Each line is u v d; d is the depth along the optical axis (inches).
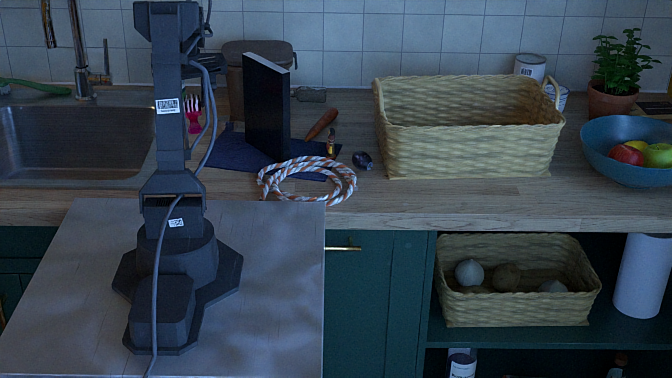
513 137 65.30
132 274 52.24
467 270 78.10
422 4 78.72
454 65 81.94
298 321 49.05
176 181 49.45
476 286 76.22
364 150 71.26
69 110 78.22
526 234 80.39
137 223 58.08
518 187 66.14
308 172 67.34
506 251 81.09
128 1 78.33
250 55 67.37
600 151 69.78
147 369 44.82
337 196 64.38
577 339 73.31
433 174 66.69
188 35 48.69
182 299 47.29
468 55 81.41
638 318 76.05
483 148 65.47
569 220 62.84
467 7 78.90
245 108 70.02
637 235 72.68
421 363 73.31
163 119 48.84
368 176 67.26
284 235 57.09
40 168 80.84
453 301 72.71
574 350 92.58
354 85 82.95
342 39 80.45
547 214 62.63
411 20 79.52
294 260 54.51
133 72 82.03
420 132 64.08
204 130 51.01
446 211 62.73
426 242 65.68
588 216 62.67
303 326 48.66
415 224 62.91
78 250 55.05
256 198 63.89
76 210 59.43
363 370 73.05
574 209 63.34
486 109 74.69
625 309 76.31
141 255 50.32
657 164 65.29
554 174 68.14
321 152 70.45
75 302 50.23
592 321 75.55
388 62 81.71
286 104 65.67
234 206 60.32
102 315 49.20
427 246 66.84
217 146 71.06
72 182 65.33
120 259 54.24
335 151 70.66
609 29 80.15
